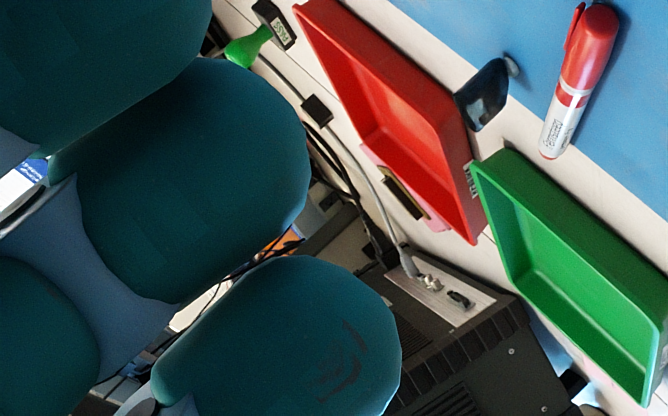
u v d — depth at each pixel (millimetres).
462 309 805
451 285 888
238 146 80
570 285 559
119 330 81
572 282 549
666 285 391
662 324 385
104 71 69
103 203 79
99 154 81
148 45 69
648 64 259
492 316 748
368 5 475
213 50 1301
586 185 399
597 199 400
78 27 66
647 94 275
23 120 68
